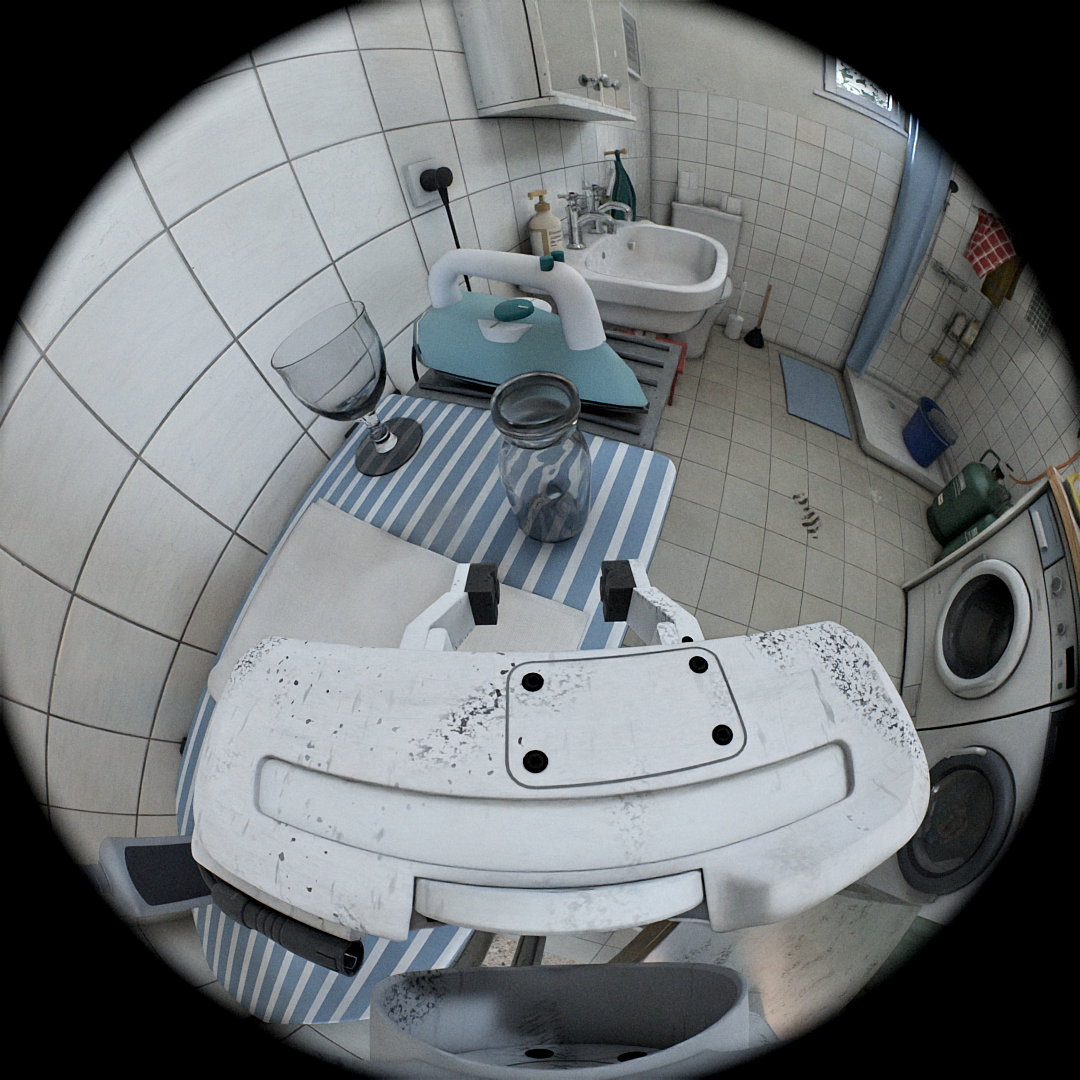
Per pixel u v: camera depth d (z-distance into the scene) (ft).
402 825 0.171
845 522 3.701
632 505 0.919
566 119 1.458
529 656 0.281
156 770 0.634
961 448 3.079
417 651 0.287
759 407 4.772
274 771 0.186
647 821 0.172
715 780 0.187
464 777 0.197
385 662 0.272
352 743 0.210
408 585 0.879
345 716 0.228
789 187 2.720
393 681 0.257
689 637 0.312
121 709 0.532
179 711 0.801
